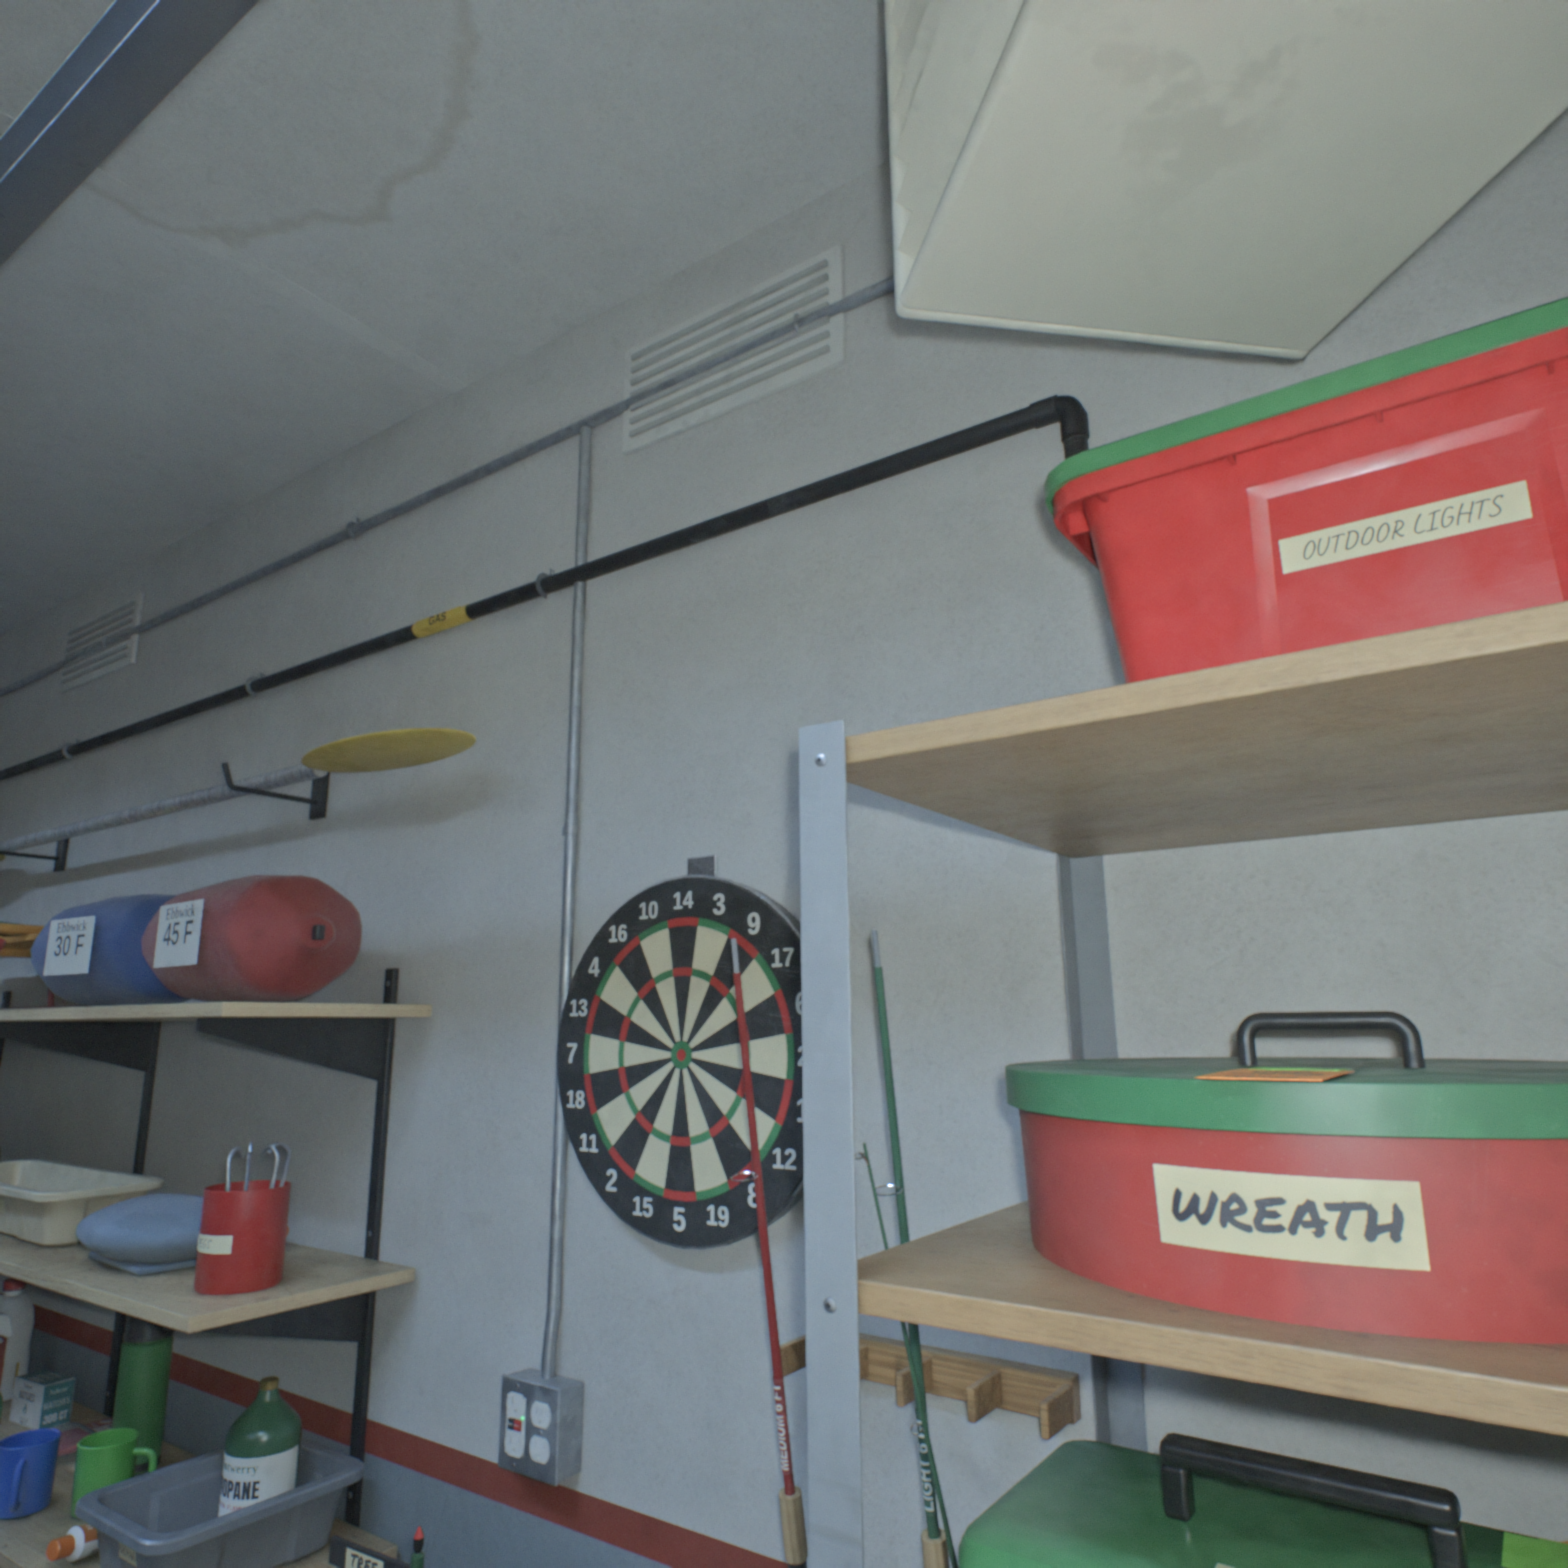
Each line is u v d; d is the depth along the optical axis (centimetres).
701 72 129.0
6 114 134.2
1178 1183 56.6
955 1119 112.7
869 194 143.2
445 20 122.1
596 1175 135.3
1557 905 86.0
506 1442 135.0
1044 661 116.1
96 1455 157.6
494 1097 154.5
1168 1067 70.6
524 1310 143.6
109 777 250.3
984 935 114.5
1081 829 92.8
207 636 233.7
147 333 176.7
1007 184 66.5
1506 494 60.7
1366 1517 64.5
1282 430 65.6
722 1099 125.9
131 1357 174.5
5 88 130.5
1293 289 76.3
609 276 164.0
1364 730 61.8
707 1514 121.6
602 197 148.4
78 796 258.6
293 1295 140.7
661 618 151.9
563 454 171.8
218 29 68.1
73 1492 157.5
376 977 176.0
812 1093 65.3
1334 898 95.5
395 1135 166.0
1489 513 61.1
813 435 141.3
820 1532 59.9
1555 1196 49.8
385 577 196.1
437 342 179.5
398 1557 149.2
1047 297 76.9
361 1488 155.7
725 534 147.5
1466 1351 47.6
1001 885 114.3
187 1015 143.1
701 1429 124.1
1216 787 76.5
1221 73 58.8
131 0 71.3
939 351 131.7
